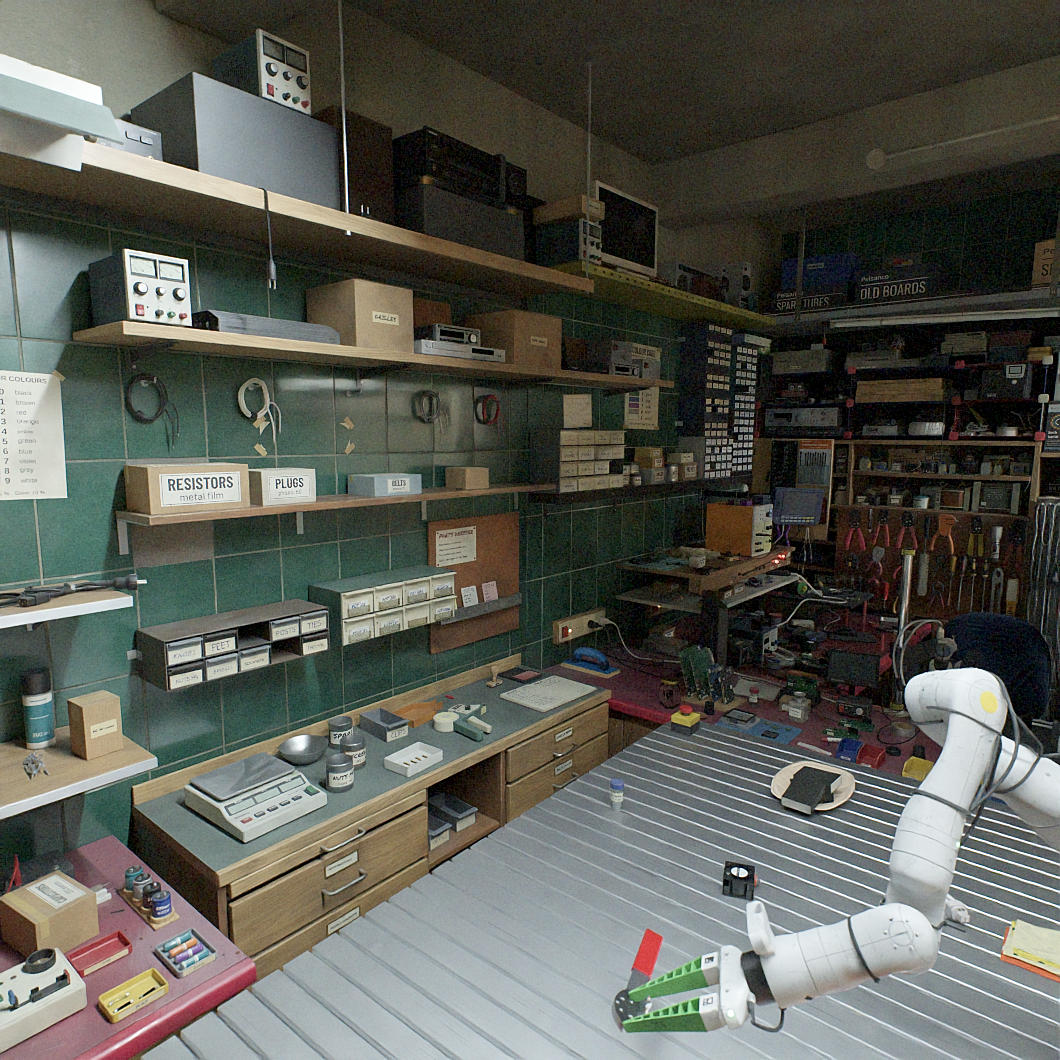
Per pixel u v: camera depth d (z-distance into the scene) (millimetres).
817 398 4363
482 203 2239
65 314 1668
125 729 1853
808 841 1731
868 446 4326
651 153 3269
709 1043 1161
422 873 2049
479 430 2714
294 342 1790
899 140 2748
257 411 2041
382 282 2323
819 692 2768
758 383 4183
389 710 2488
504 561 2865
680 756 2178
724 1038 1171
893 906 885
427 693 2616
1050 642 3549
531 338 2487
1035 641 3264
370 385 2322
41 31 1589
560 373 2588
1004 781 1013
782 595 4021
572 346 3066
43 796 1419
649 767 2106
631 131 3031
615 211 2836
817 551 4476
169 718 1935
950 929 1431
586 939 1394
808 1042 1165
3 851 1677
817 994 896
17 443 1621
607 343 2919
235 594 2042
